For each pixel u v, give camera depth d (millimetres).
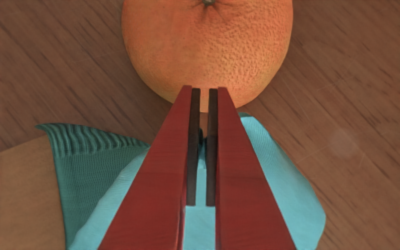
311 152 328
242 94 304
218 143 161
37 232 306
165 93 306
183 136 160
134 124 330
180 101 184
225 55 290
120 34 340
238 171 143
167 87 300
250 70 296
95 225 258
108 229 118
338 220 321
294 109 332
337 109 332
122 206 127
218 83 295
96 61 337
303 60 337
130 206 127
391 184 324
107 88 334
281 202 220
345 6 344
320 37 340
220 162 147
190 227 234
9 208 310
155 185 135
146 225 120
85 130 314
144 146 315
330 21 342
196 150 169
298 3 344
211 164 169
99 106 332
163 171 142
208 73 292
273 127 330
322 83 335
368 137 329
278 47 300
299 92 334
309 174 325
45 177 316
